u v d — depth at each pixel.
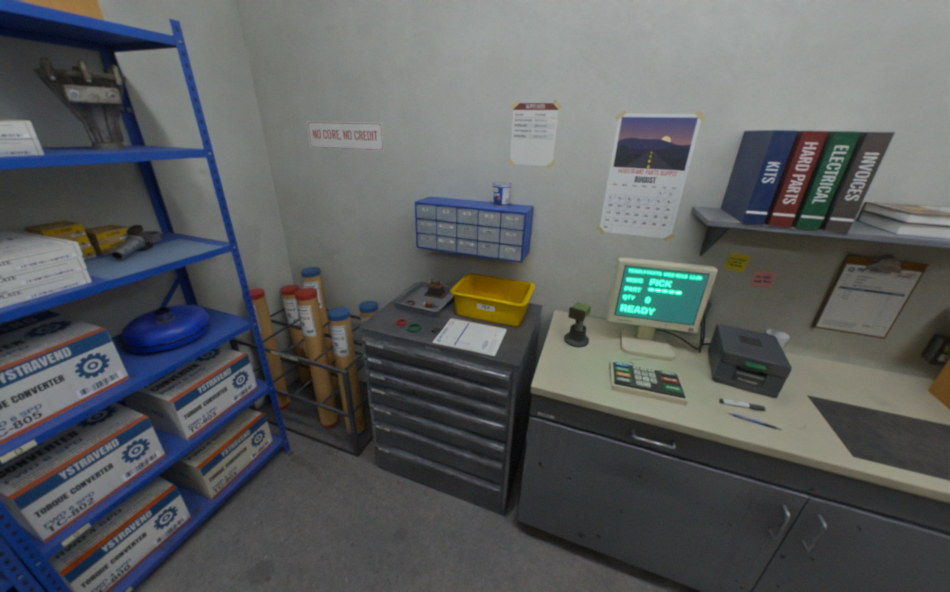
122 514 1.404
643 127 1.406
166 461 1.429
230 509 1.742
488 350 1.450
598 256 1.660
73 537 1.179
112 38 1.271
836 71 1.160
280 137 2.057
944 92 1.095
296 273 2.438
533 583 1.485
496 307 1.619
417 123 1.733
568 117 1.489
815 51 1.161
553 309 1.845
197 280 1.867
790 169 1.083
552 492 1.475
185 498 1.689
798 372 1.393
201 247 1.491
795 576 1.211
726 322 1.568
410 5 1.545
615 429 1.249
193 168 1.763
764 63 1.214
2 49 1.165
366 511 1.748
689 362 1.439
